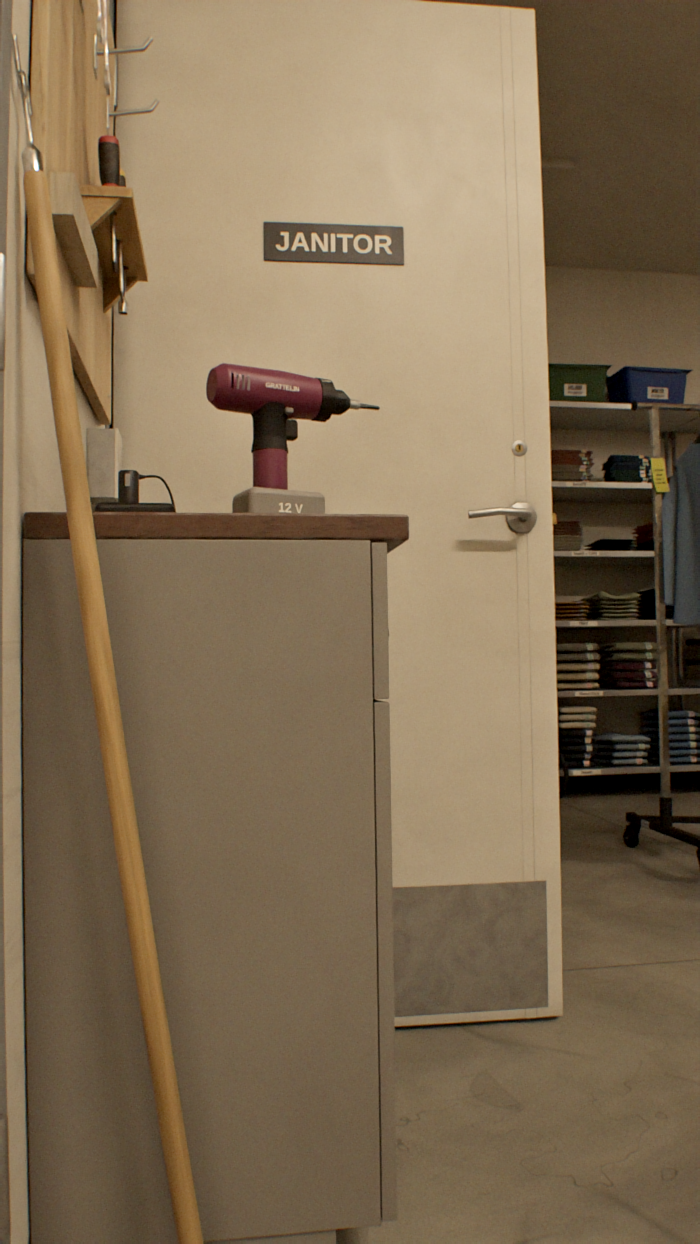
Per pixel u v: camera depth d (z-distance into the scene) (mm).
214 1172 950
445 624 1770
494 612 1781
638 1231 1087
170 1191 892
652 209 4504
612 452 5163
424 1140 1320
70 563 958
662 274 5261
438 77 1820
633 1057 1585
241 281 1757
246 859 970
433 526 1776
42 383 1075
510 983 1751
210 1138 951
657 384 4824
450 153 1815
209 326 1746
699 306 5285
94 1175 933
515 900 1759
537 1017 1781
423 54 1818
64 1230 926
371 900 988
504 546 1790
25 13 960
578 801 4554
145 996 891
